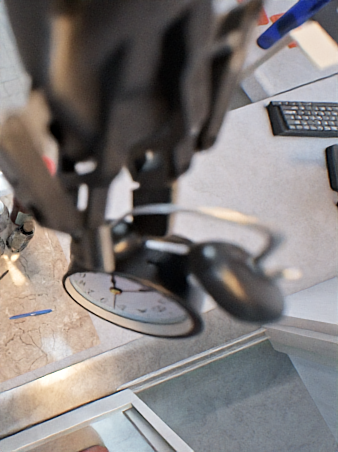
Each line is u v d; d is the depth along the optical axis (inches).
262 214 17.12
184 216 17.19
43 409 14.28
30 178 2.17
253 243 16.70
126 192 17.64
